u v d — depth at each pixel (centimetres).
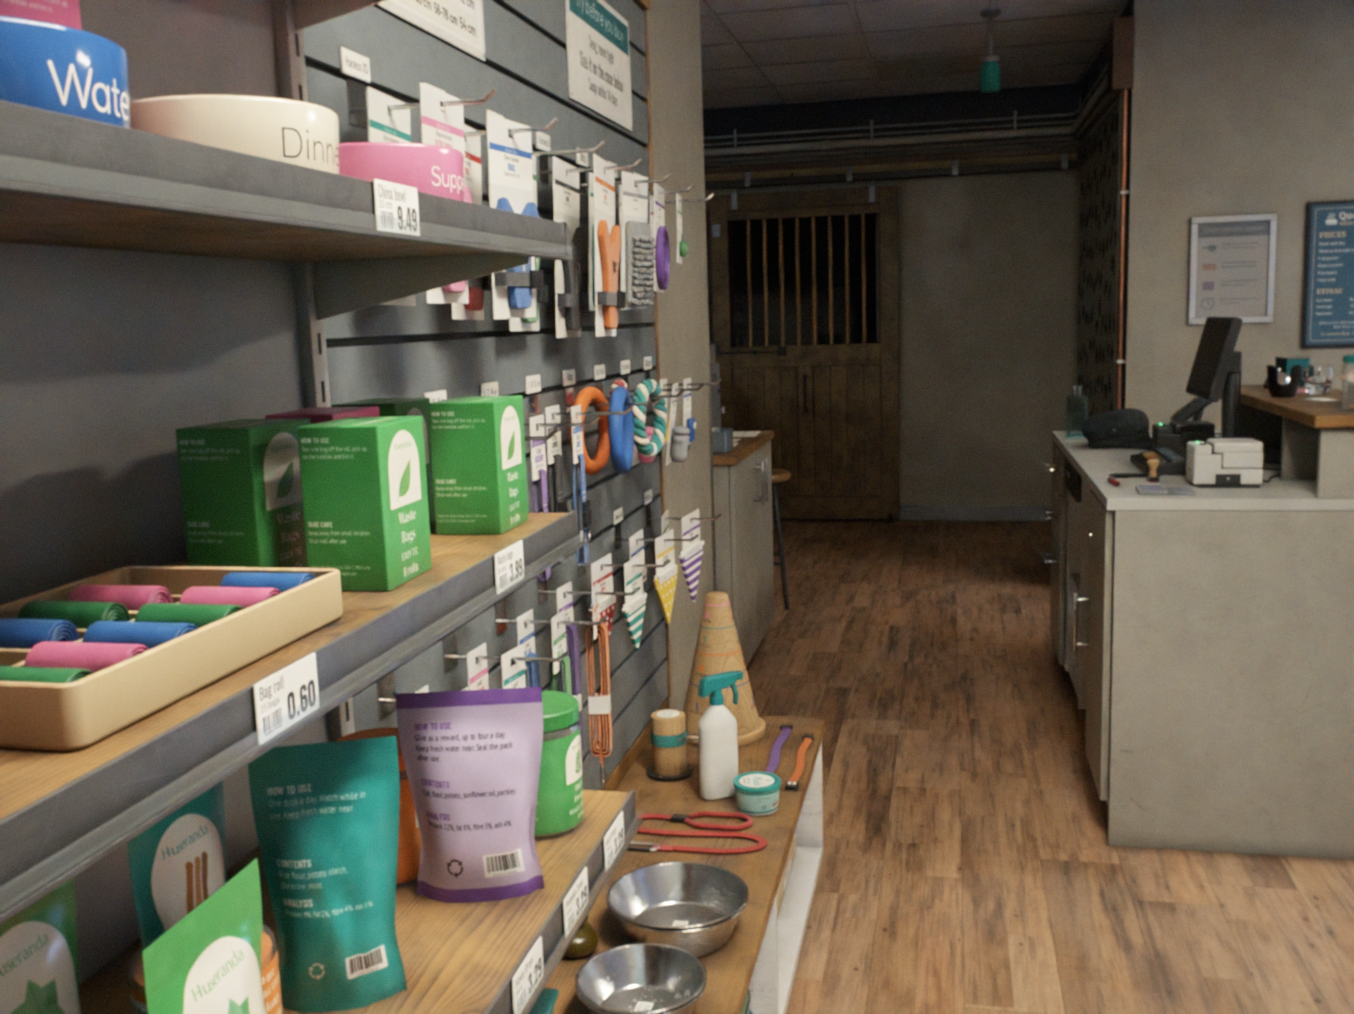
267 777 88.3
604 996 172.6
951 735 398.9
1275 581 295.7
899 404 796.9
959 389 787.2
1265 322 539.5
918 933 273.2
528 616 187.5
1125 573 303.1
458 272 123.7
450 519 115.3
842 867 306.8
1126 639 305.4
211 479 93.2
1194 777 306.9
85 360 95.8
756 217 790.7
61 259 93.3
